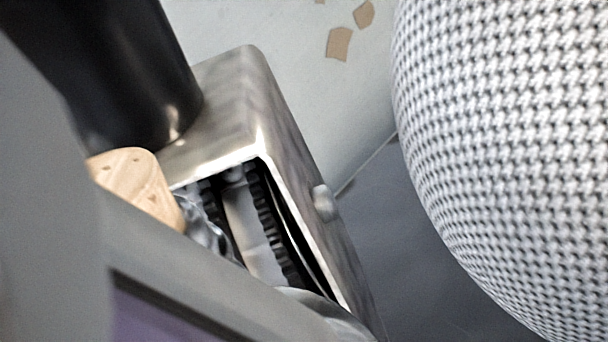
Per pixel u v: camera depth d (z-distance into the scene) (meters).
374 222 0.326
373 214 0.329
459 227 0.232
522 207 0.217
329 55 0.512
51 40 0.228
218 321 0.063
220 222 0.245
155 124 0.239
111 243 0.057
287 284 0.252
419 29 0.230
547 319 0.231
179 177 0.237
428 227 0.317
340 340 0.081
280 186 0.238
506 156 0.216
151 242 0.060
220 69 0.254
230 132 0.237
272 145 0.240
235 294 0.066
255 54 0.260
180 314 0.060
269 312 0.069
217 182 0.255
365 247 0.321
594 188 0.208
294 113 0.506
